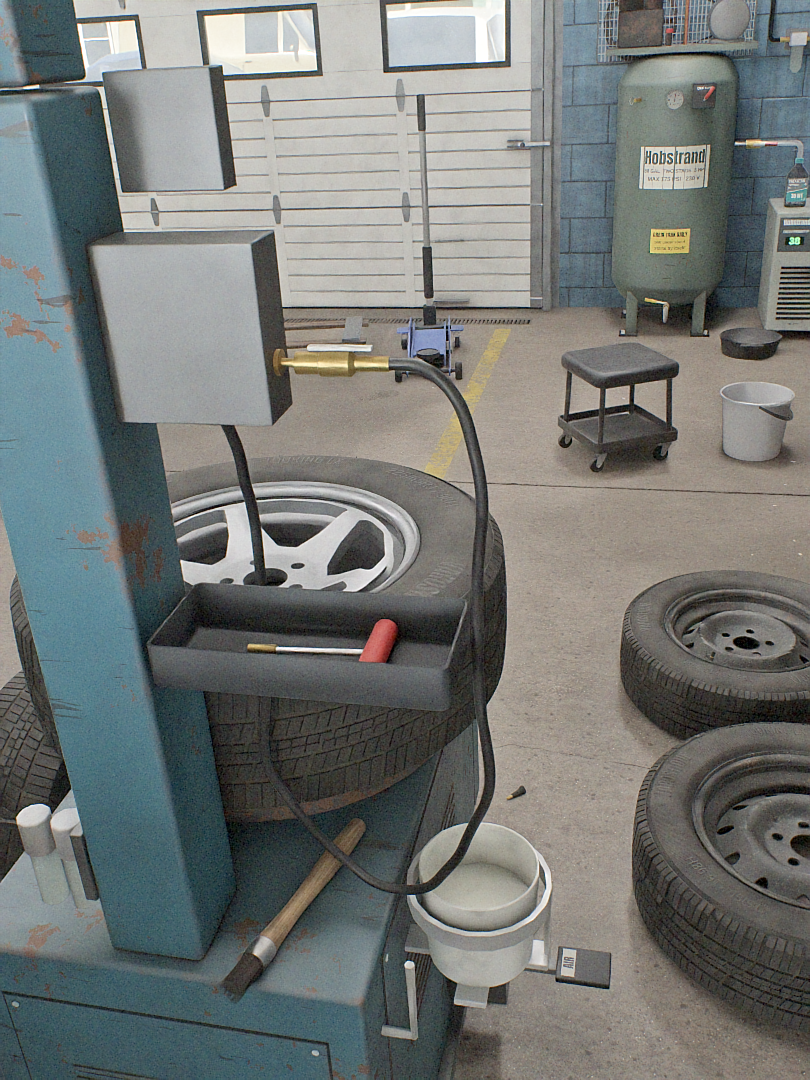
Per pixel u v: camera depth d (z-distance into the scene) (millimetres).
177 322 885
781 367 5026
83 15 6047
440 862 1352
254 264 849
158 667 1001
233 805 1266
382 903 1276
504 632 1473
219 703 1196
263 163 6216
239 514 1634
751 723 2224
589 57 5634
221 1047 1236
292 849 1368
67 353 877
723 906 1770
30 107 789
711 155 5144
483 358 5417
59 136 826
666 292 5442
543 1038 1794
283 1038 1204
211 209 6414
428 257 5428
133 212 6542
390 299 6431
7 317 873
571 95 5739
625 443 3940
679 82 4977
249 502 1034
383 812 1423
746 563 3281
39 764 1574
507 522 3639
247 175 6275
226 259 850
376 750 1275
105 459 925
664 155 5139
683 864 1856
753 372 4980
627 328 5654
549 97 5687
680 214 5247
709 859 1868
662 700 2492
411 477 1655
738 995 1786
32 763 1578
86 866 1172
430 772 1499
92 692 1048
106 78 883
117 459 946
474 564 959
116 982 1225
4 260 850
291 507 1668
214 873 1227
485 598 1359
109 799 1114
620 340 5583
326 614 1084
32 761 1580
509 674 2795
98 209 891
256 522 1053
